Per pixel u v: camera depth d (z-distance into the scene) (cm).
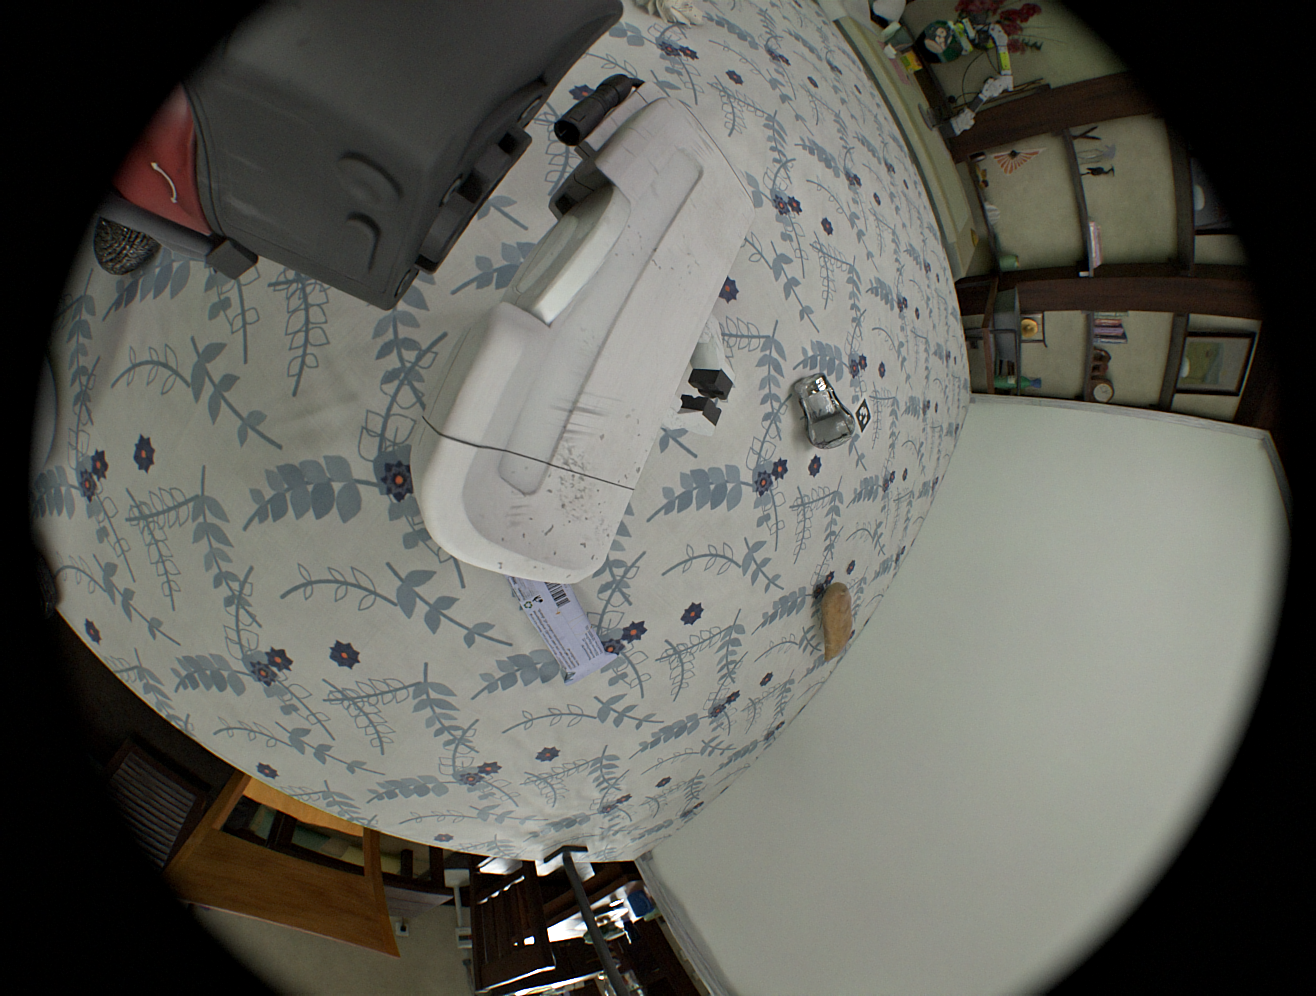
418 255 5.8
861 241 37.9
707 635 37.1
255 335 11.2
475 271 18.5
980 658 41.2
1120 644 21.2
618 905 70.1
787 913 27.2
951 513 65.5
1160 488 23.9
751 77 23.0
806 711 57.2
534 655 27.0
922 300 51.5
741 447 33.3
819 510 42.7
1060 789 16.6
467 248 17.7
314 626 16.8
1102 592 28.5
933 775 33.2
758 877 35.0
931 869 21.5
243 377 11.4
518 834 30.3
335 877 18.4
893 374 47.7
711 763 46.5
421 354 18.2
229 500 12.1
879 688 51.3
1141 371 70.7
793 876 32.5
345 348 15.3
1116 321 69.2
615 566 29.1
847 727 49.6
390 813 20.9
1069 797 14.6
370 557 18.8
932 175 69.5
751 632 41.2
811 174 30.8
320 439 15.6
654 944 152.1
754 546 37.5
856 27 37.9
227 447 11.5
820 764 47.1
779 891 31.2
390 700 20.6
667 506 30.5
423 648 21.8
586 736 31.9
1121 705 16.0
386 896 51.9
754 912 29.6
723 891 35.2
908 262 46.6
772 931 25.3
